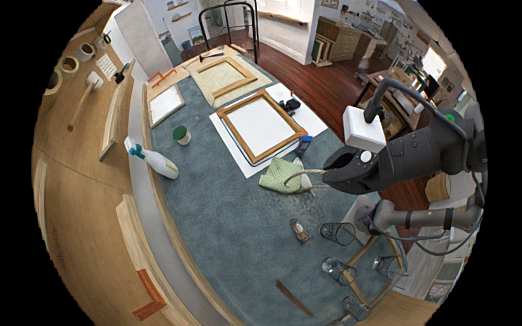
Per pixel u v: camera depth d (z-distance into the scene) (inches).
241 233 17.86
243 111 24.28
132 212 9.09
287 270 15.79
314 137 22.25
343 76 77.45
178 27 78.29
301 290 14.47
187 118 24.90
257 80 27.58
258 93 24.73
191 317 6.19
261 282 15.31
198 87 28.10
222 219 18.57
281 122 23.14
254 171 20.47
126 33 16.35
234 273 15.87
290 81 74.00
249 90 26.47
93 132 8.44
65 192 2.90
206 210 19.04
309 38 60.45
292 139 21.09
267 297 14.36
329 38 66.29
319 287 14.37
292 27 62.00
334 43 64.09
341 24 52.77
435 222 4.68
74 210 3.52
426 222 5.86
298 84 72.95
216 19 121.24
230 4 23.37
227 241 17.51
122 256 6.80
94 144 8.46
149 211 16.01
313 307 13.05
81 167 5.76
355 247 15.99
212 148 22.29
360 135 3.50
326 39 66.52
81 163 5.84
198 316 9.37
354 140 3.73
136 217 9.29
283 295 14.36
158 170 16.62
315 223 17.83
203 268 16.08
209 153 22.01
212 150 22.17
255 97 24.70
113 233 7.33
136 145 12.82
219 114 23.36
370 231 13.00
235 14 94.90
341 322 10.69
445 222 3.36
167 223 16.57
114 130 9.57
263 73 28.53
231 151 21.68
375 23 89.28
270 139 22.10
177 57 57.18
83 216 4.42
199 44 107.27
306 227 17.74
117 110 10.73
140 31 20.34
